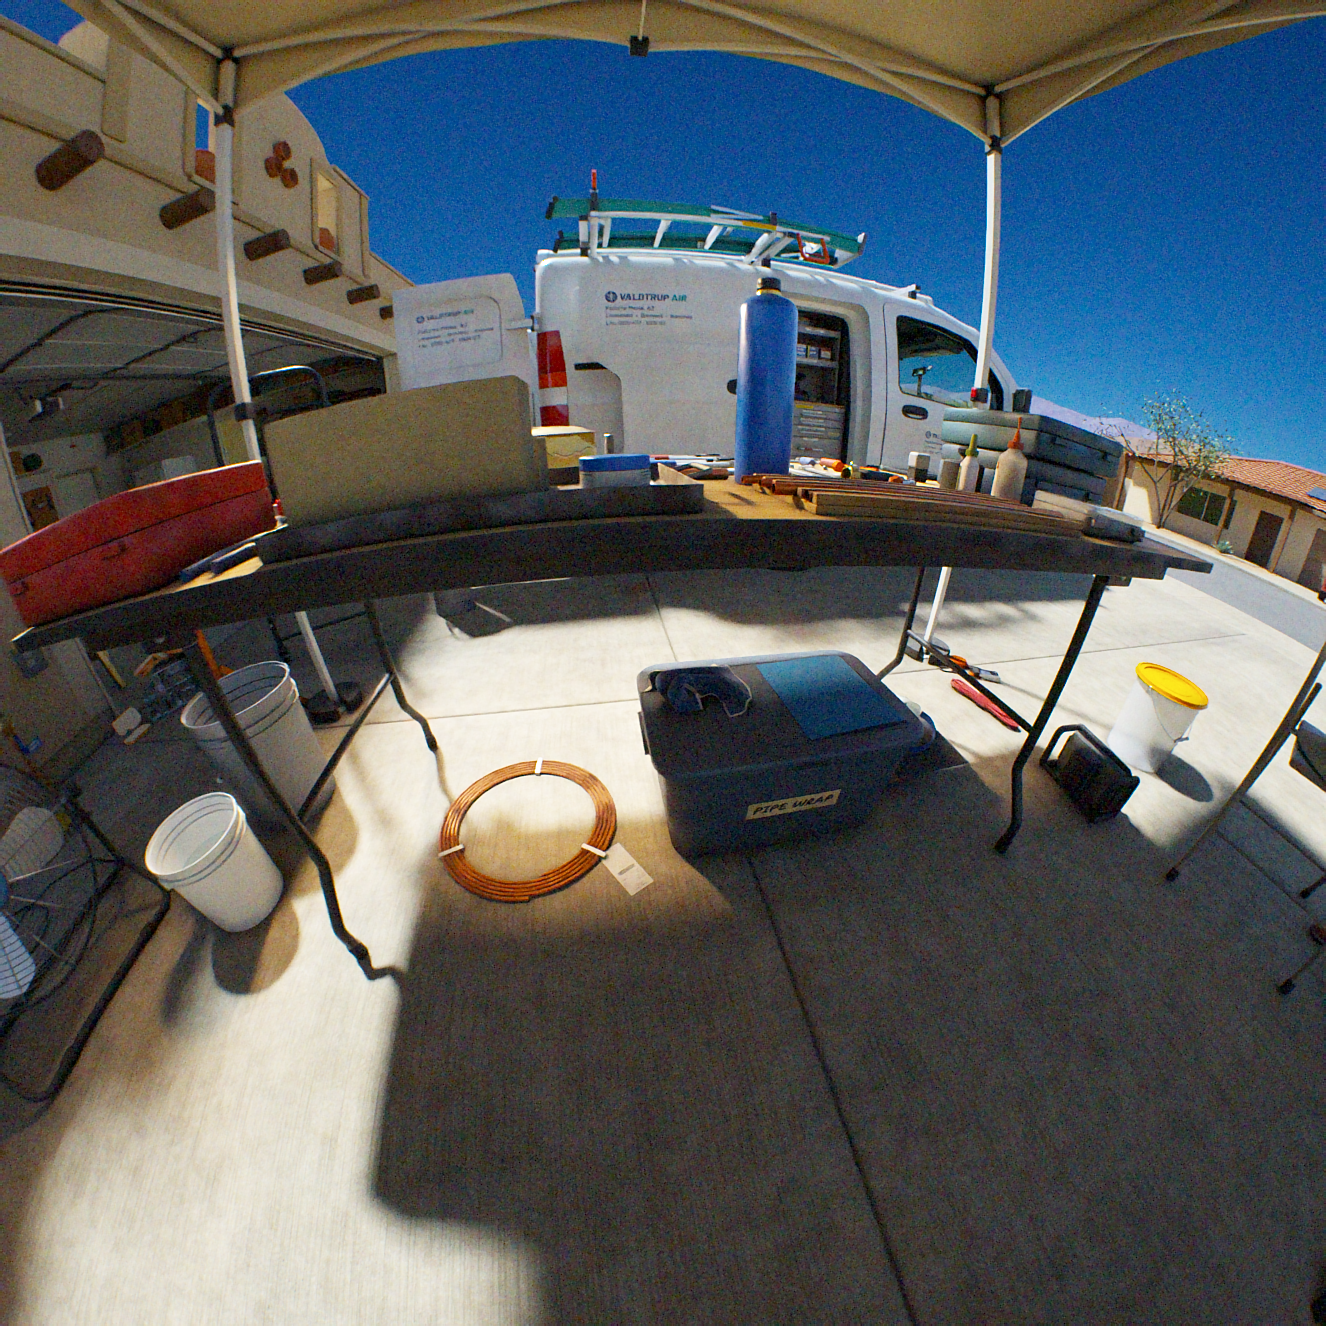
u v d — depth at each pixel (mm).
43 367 1032
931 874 836
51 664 854
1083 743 973
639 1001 645
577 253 2195
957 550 446
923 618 2042
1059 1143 348
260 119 1031
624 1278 287
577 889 839
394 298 1689
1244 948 482
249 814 920
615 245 1994
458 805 1011
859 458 2552
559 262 1786
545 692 1469
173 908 635
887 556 436
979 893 778
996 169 719
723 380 1991
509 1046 563
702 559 408
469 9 374
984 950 668
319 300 2431
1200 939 545
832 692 911
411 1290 229
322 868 612
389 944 692
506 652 1722
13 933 268
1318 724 1104
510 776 1109
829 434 2594
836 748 762
